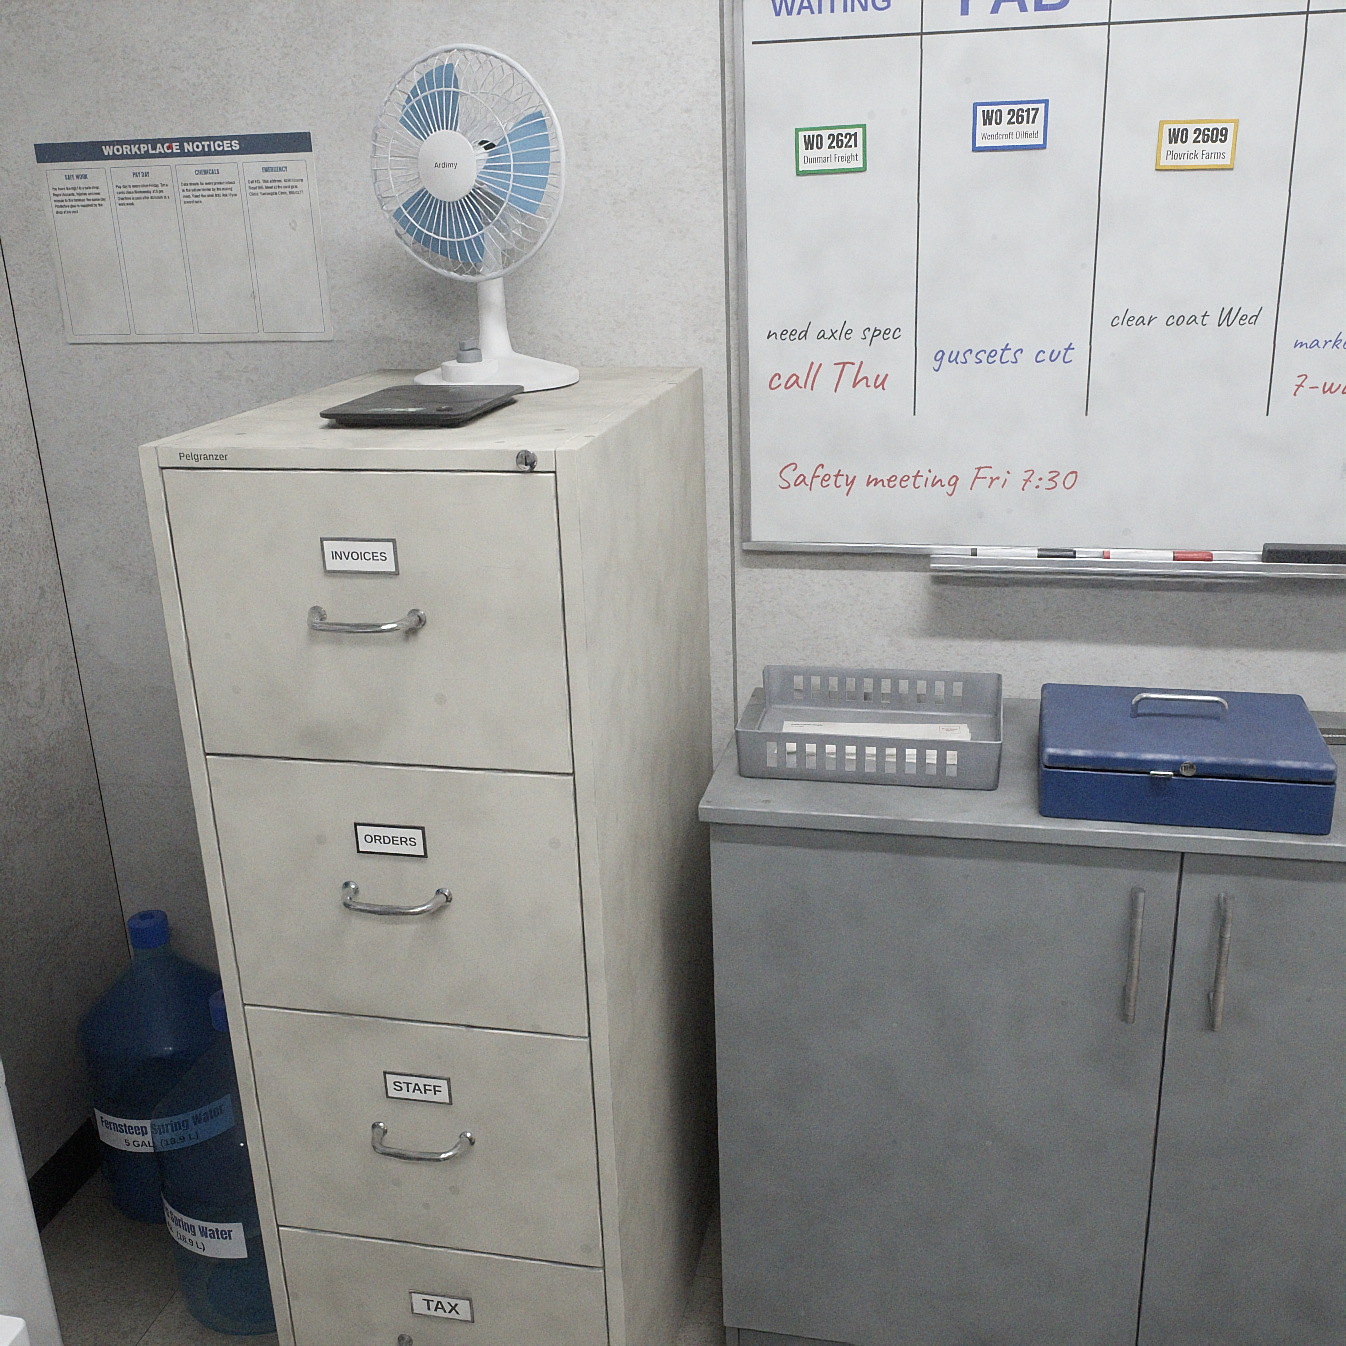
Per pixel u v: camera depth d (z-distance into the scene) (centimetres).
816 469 192.6
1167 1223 173.9
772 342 188.3
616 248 190.2
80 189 203.3
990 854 162.8
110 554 222.4
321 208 197.0
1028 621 195.0
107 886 241.0
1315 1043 162.0
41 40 197.6
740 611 203.4
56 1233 226.3
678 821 188.6
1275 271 172.7
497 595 142.0
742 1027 177.6
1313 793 153.1
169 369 209.9
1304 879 155.9
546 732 145.9
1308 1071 163.3
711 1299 208.4
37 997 224.0
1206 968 161.8
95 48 196.3
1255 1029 163.0
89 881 236.0
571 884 151.3
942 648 198.8
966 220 178.2
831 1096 178.2
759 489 195.3
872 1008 172.8
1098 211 174.7
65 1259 220.7
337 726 151.0
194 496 145.6
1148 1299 178.1
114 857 241.9
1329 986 159.4
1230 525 183.6
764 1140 182.5
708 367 192.8
